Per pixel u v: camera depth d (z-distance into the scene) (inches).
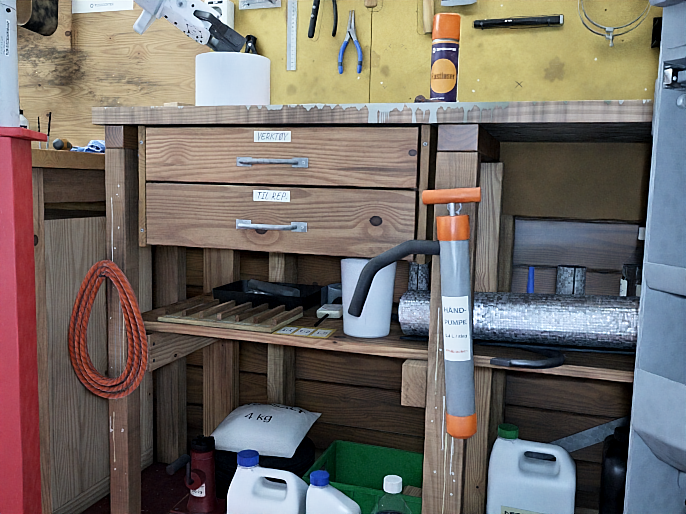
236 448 60.00
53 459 59.01
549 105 41.61
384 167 45.85
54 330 58.16
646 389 28.96
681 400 27.27
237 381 72.09
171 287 71.88
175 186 51.24
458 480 46.19
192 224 51.11
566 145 59.53
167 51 71.29
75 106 75.75
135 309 51.44
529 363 43.57
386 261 44.43
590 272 64.10
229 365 70.82
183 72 70.94
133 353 52.09
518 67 60.14
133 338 52.03
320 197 47.57
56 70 76.06
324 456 63.84
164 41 71.28
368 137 45.99
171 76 71.44
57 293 58.24
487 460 63.55
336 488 58.12
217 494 62.75
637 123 40.97
